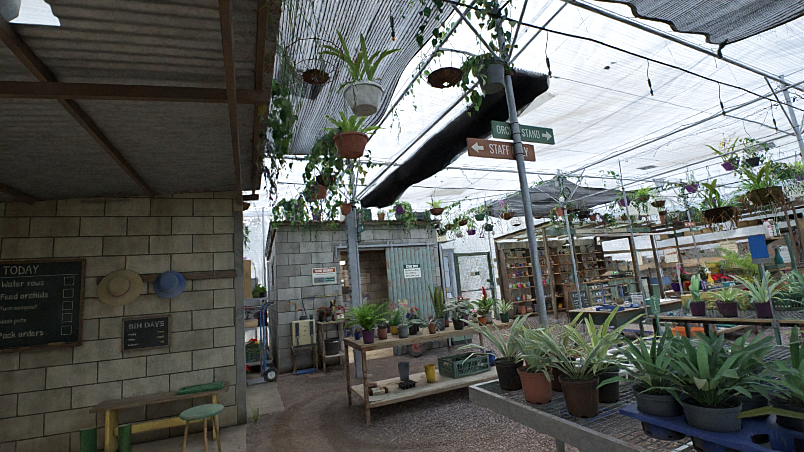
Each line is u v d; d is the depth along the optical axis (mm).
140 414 3293
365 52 2542
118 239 3492
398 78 3303
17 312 3064
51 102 1946
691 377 861
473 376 3979
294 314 6095
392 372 5359
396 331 3993
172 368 3467
